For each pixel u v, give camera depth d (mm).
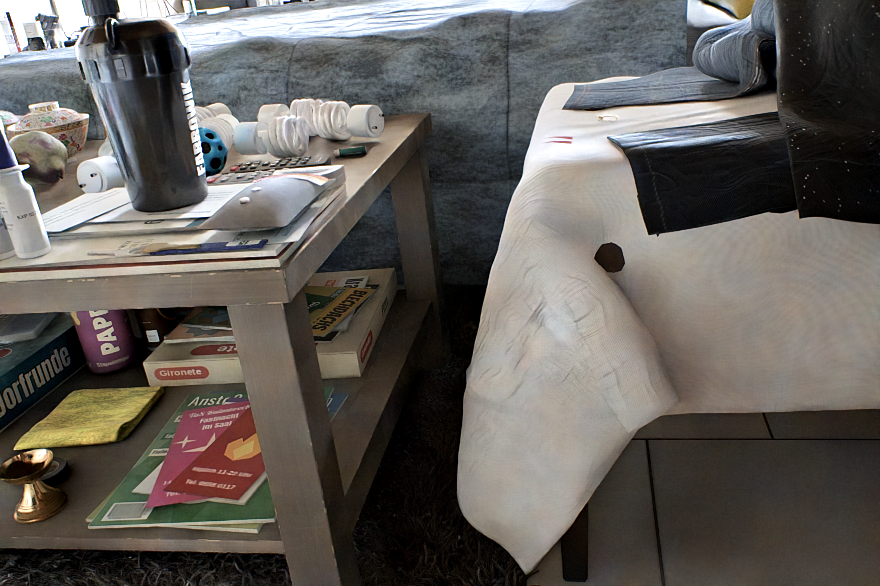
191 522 862
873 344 716
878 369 724
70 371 1245
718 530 978
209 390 1157
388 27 1543
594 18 1354
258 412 763
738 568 918
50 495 923
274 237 719
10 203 722
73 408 1138
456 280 1497
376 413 1042
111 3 755
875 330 712
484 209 1431
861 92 700
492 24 1398
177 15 3995
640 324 706
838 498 1008
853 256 691
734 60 900
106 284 720
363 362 1159
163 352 1195
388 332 1268
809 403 748
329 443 814
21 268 745
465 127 1379
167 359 1171
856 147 661
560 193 719
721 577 908
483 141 1386
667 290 739
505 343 780
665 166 704
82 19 3822
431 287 1362
